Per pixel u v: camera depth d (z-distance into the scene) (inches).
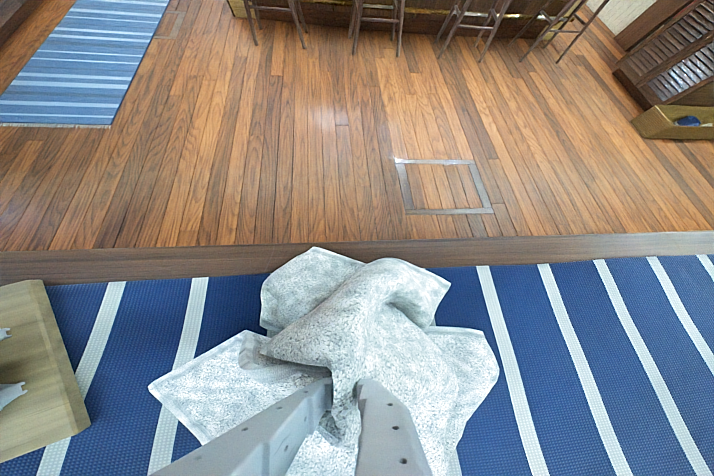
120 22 64.18
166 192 44.26
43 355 5.68
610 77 75.76
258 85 58.98
